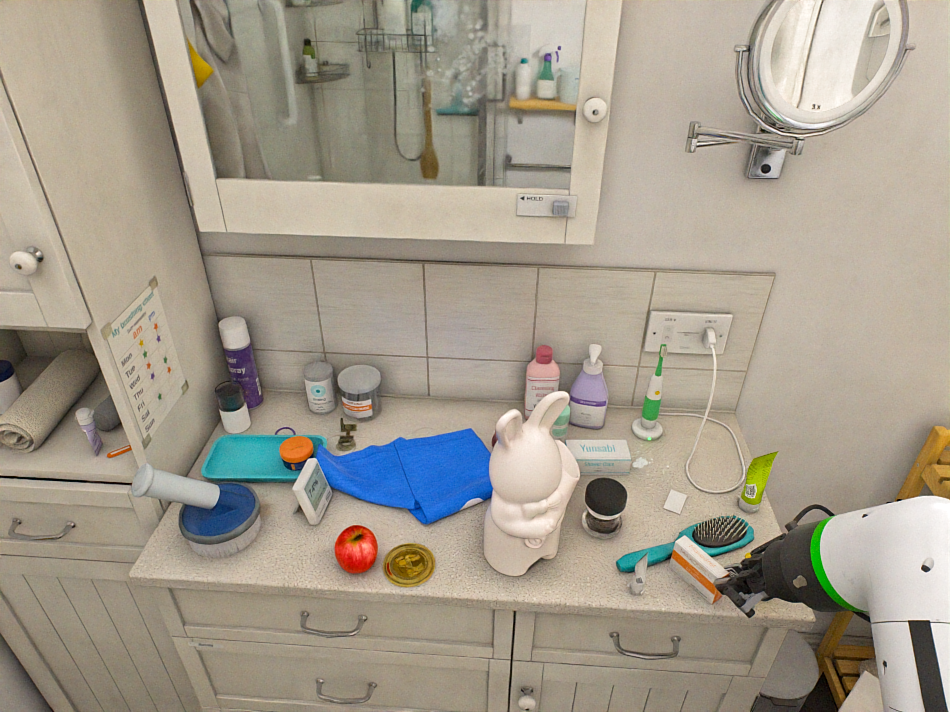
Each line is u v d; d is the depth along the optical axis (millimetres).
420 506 1087
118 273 951
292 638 1114
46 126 794
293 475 1171
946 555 614
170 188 1084
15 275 854
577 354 1276
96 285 902
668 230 1130
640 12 948
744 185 1077
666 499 1133
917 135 1015
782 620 950
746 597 842
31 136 770
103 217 911
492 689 1158
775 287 1175
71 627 1311
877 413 1313
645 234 1137
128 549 1148
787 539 782
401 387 1352
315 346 1310
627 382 1304
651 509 1114
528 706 1120
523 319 1240
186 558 1028
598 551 1042
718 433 1274
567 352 1275
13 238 816
